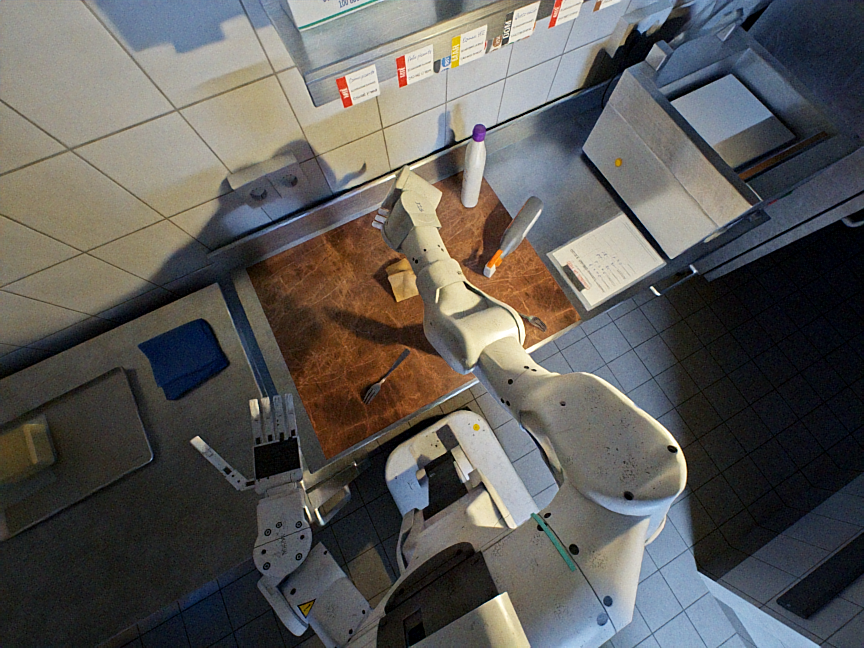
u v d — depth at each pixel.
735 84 0.870
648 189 0.906
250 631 1.439
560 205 1.014
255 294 0.925
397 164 0.943
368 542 1.536
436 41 0.425
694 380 1.756
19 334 0.817
